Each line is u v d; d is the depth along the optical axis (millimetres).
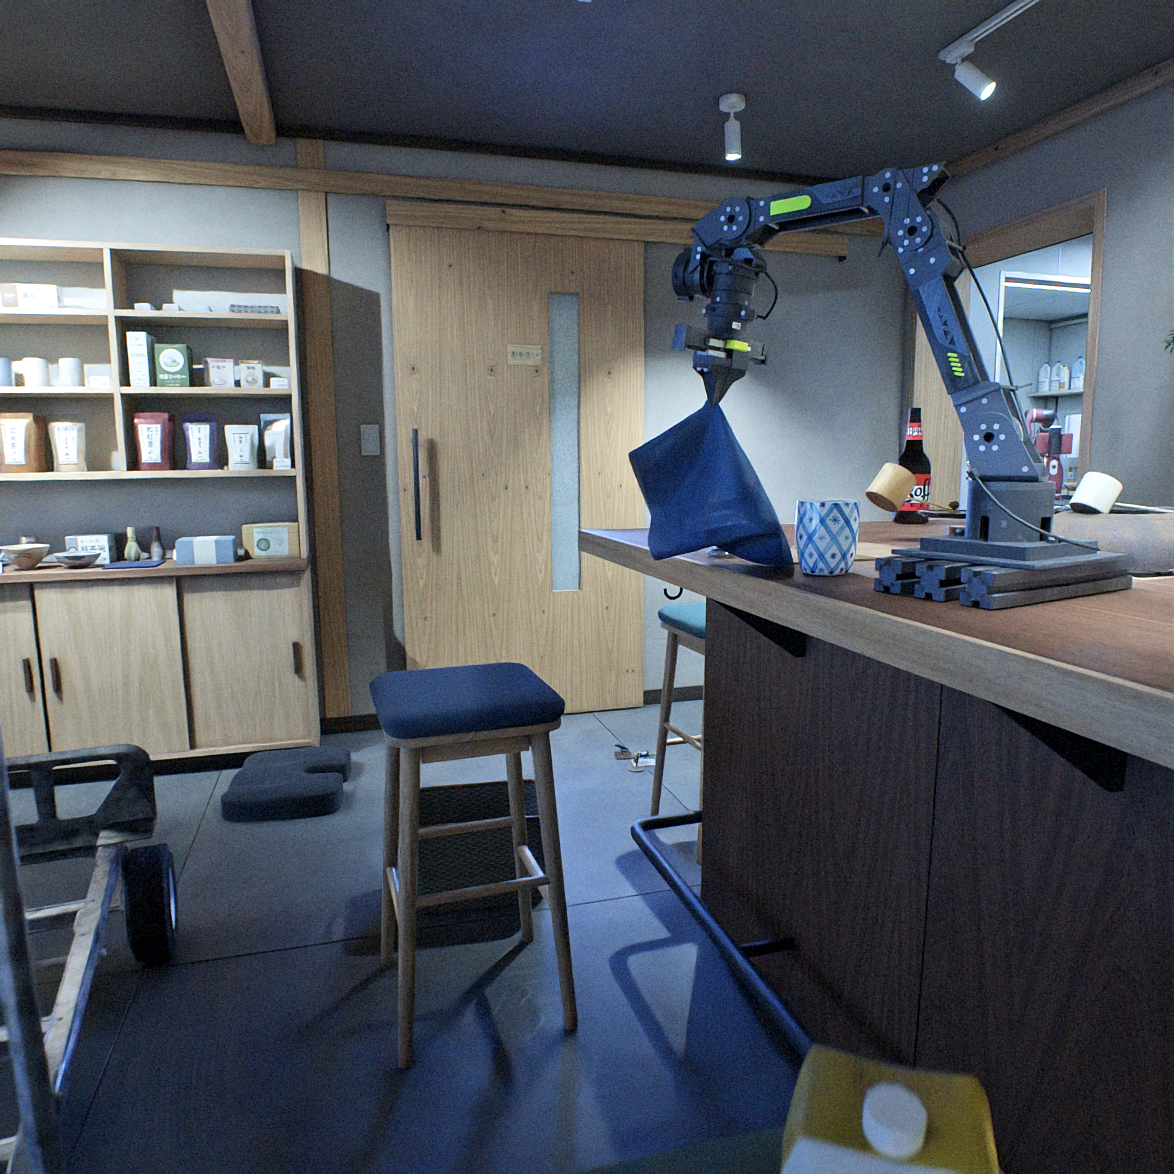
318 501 3255
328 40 2400
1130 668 608
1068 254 4081
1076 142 2895
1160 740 539
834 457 3873
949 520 2119
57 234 2880
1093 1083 886
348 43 2420
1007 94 2774
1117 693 569
